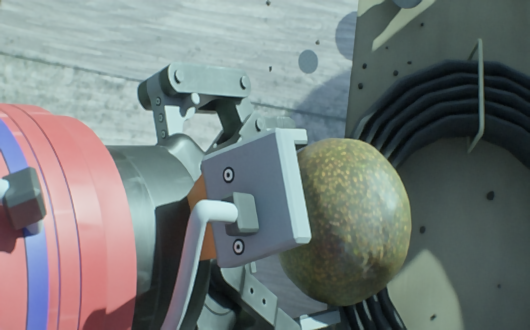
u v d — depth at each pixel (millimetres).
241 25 621
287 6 625
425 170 602
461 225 594
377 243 443
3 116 310
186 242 299
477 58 621
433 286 584
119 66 612
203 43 617
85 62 612
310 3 626
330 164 453
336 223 439
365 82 615
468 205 597
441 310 580
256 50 617
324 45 619
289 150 337
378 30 624
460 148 606
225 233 338
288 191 329
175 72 411
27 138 306
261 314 413
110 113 604
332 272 445
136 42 616
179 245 354
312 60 616
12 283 280
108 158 331
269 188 331
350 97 612
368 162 454
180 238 355
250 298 410
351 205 441
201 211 293
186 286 308
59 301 294
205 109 452
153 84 415
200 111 451
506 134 585
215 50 616
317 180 449
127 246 321
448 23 627
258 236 332
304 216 337
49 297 290
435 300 582
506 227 594
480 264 588
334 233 439
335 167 451
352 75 616
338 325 550
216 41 618
